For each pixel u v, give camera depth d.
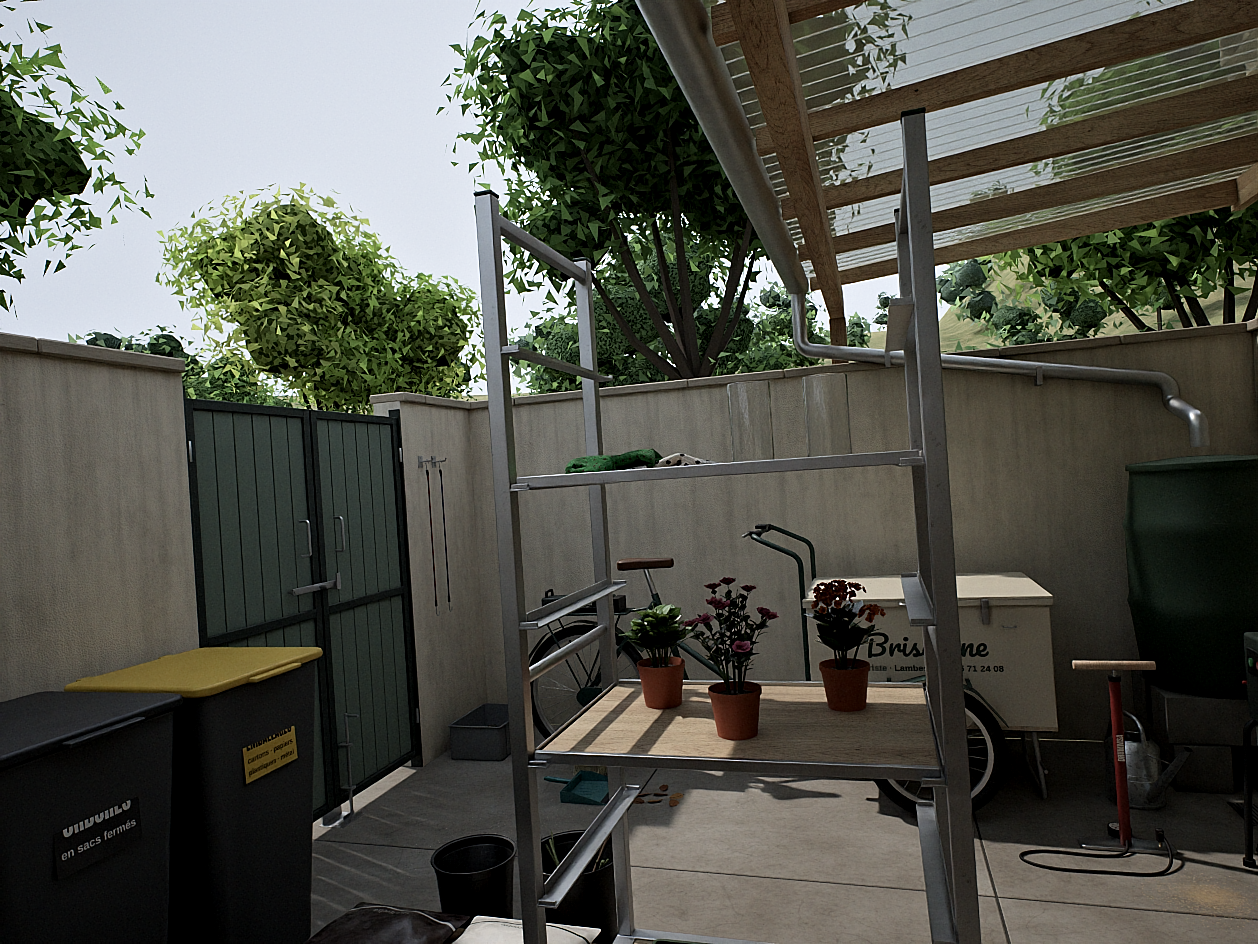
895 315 1.391
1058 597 3.747
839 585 1.691
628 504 4.360
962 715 1.290
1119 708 2.695
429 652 4.080
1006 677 3.025
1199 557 3.066
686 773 3.638
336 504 3.494
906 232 1.791
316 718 3.287
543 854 2.365
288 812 2.335
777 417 4.116
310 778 2.426
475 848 2.474
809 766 1.374
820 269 3.025
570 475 1.494
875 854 2.773
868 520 3.992
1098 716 3.707
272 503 3.127
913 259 1.300
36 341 2.237
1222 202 3.471
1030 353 3.747
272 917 2.270
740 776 3.560
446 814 3.358
